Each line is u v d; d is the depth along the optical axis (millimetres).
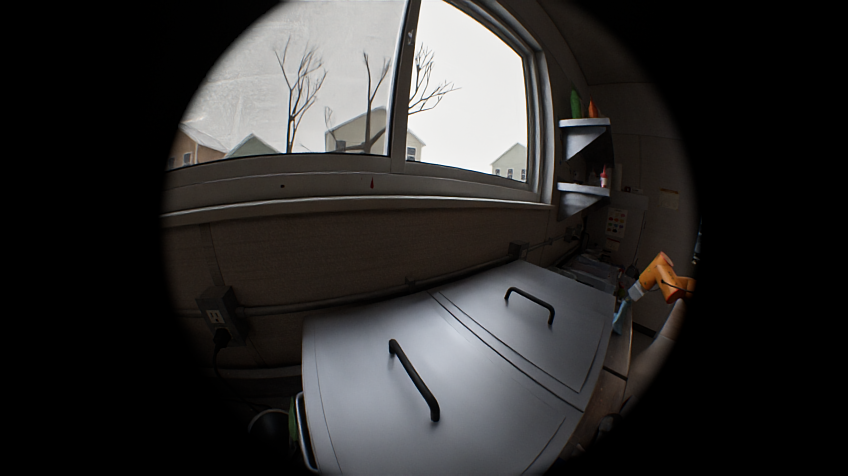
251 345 210
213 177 173
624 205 1028
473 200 416
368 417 96
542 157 767
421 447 73
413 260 397
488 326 234
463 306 286
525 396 115
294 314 269
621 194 1043
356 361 160
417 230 385
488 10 382
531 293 319
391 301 294
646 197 813
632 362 679
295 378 241
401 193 414
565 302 273
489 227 519
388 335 211
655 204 931
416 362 171
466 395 127
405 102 364
